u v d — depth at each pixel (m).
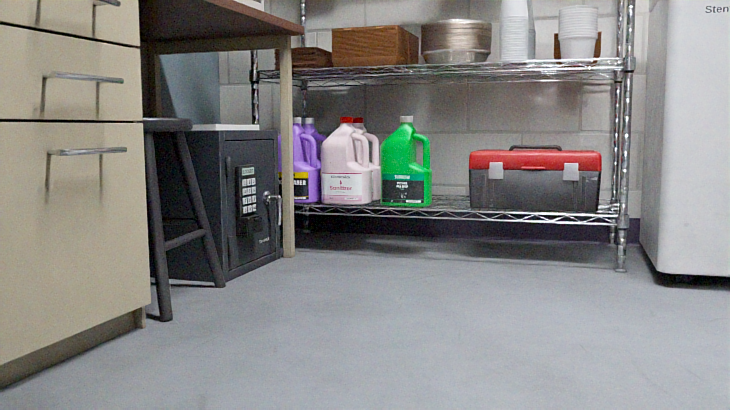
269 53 2.629
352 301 1.567
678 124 1.617
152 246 1.417
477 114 2.397
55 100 1.081
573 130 2.299
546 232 2.367
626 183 1.826
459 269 1.918
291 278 1.812
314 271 1.901
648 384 1.044
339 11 2.517
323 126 2.592
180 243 1.519
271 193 2.021
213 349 1.226
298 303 1.551
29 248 1.037
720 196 1.606
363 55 2.095
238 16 1.697
